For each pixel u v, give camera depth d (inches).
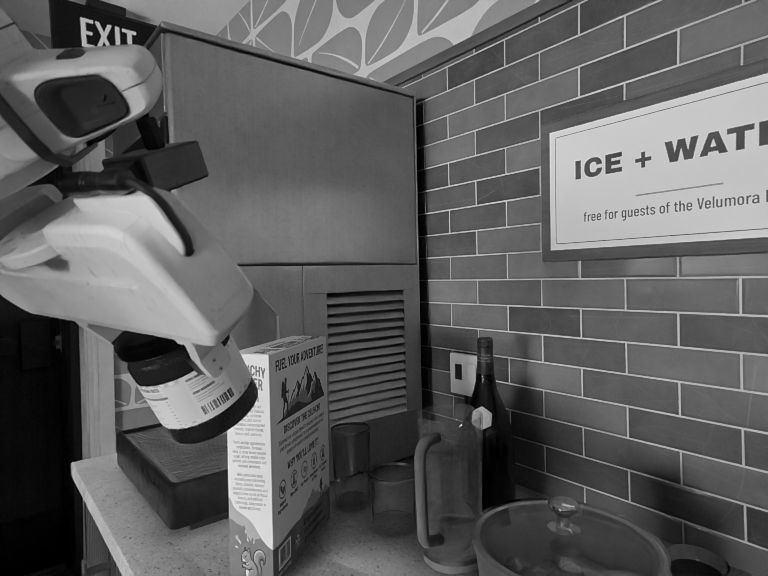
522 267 37.54
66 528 94.52
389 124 42.10
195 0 72.78
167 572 28.38
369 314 41.24
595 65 32.78
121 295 10.13
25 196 11.78
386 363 42.49
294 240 36.73
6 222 11.24
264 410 26.27
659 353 30.27
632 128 30.48
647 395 30.90
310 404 31.16
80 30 71.37
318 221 37.96
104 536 34.47
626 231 30.91
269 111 35.52
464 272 42.02
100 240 8.83
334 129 38.80
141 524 33.97
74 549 91.37
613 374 32.47
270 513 26.34
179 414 12.84
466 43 40.79
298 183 36.92
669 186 28.98
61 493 95.98
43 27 80.31
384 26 49.74
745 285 26.88
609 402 32.74
